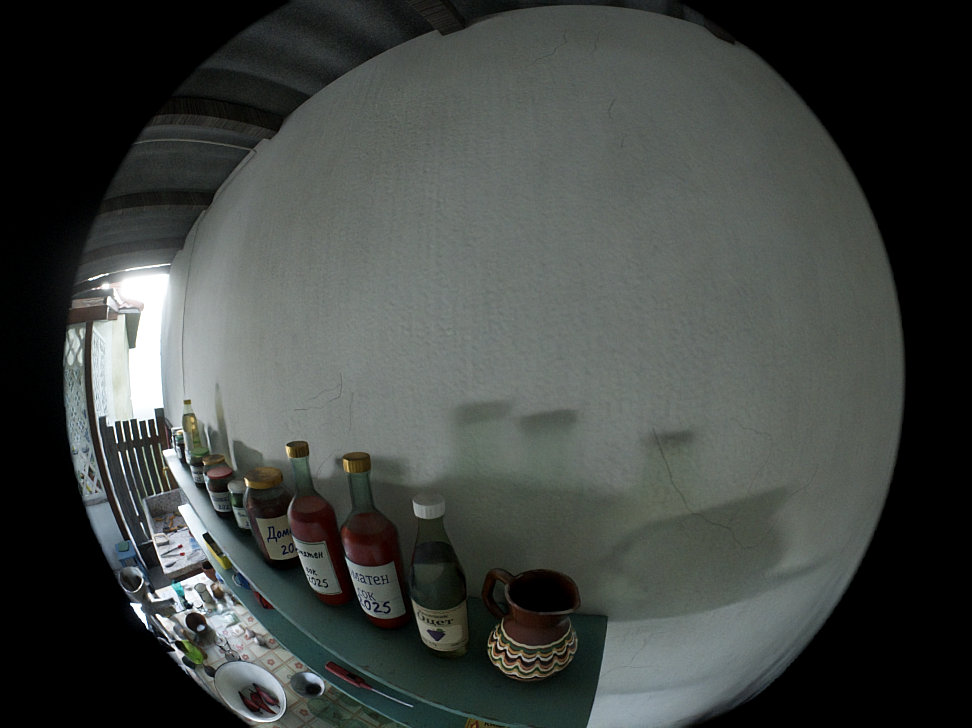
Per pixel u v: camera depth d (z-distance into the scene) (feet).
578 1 0.733
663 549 1.030
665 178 0.920
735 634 0.787
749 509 0.865
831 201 0.463
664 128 0.866
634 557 1.081
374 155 1.435
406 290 1.388
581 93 0.978
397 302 1.411
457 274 1.289
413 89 1.315
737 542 0.879
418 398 1.402
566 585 0.854
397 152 1.373
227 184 2.450
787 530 0.748
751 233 0.796
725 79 0.576
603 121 0.973
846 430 0.589
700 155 0.826
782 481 0.792
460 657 0.917
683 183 0.892
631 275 1.034
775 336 0.805
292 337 1.750
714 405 0.943
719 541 0.921
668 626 0.992
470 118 1.202
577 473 1.164
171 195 1.926
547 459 1.206
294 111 1.878
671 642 0.973
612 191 1.018
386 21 0.972
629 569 1.089
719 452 0.937
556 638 0.727
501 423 1.266
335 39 1.029
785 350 0.785
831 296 0.615
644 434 1.059
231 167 2.471
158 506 4.003
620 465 1.099
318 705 1.267
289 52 0.952
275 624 1.472
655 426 1.041
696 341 0.959
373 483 1.560
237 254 2.152
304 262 1.678
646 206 0.974
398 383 1.438
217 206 2.633
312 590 1.224
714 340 0.928
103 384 4.278
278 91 1.498
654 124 0.881
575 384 1.148
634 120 0.915
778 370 0.808
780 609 0.651
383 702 1.005
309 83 1.546
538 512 1.233
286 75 1.241
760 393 0.852
